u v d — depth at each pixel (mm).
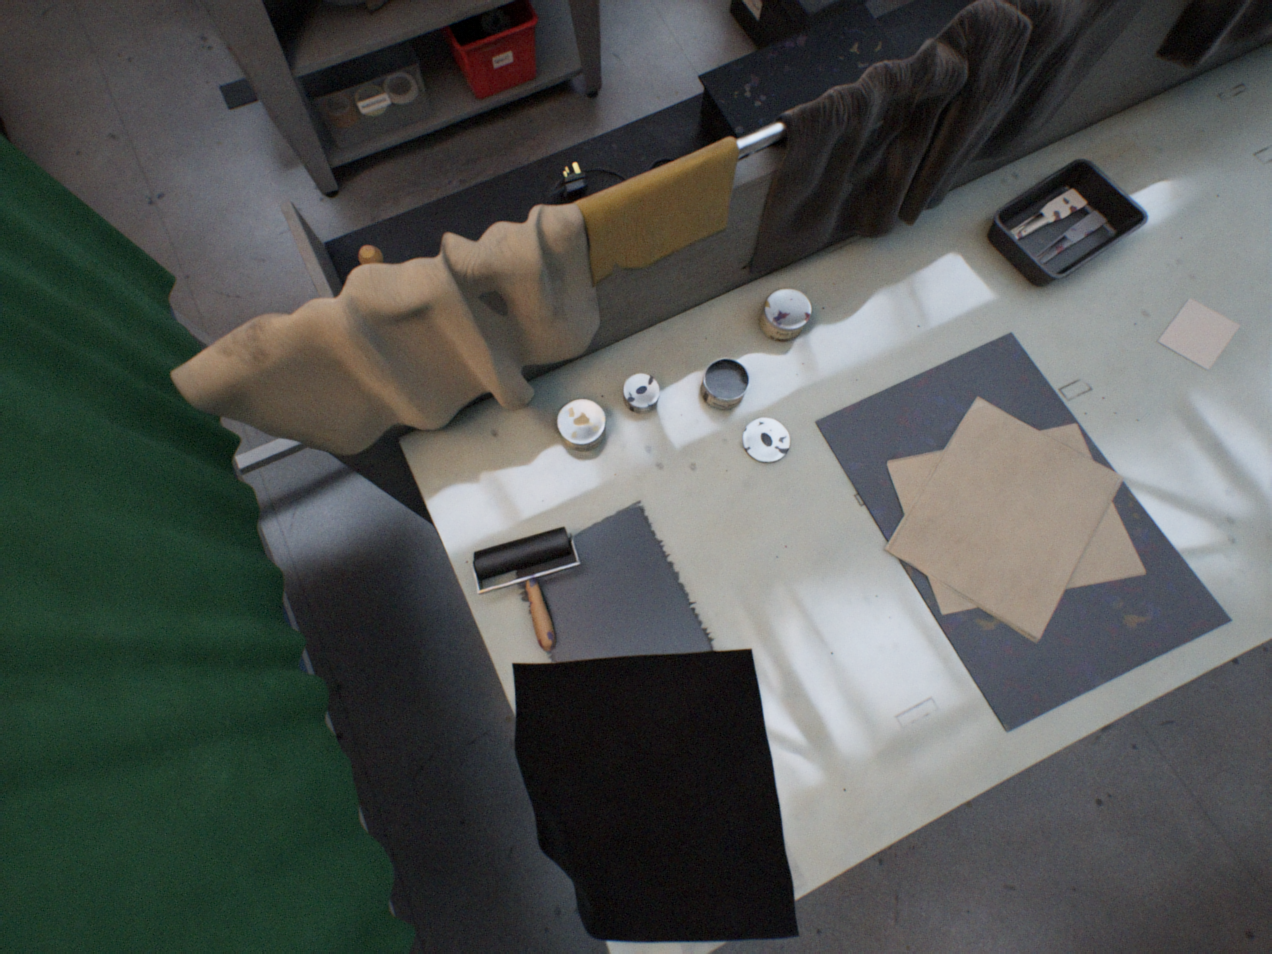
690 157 831
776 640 1006
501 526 1054
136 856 558
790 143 856
